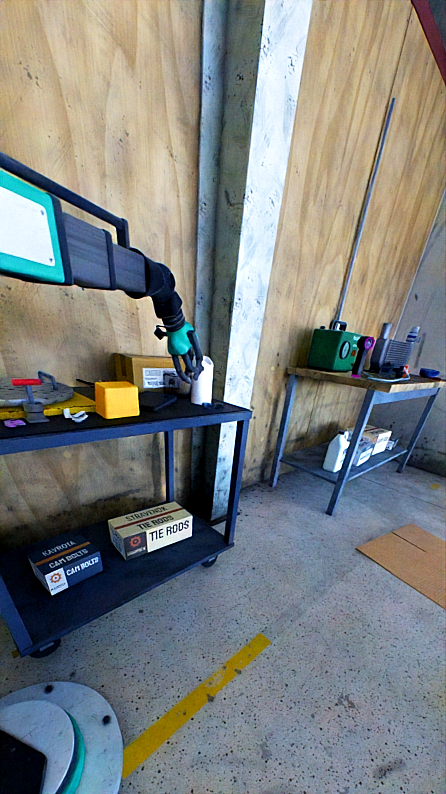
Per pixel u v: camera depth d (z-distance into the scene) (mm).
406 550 1779
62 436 668
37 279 434
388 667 1112
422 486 2707
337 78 1321
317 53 1215
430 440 2959
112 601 1050
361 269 2057
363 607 1359
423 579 1565
